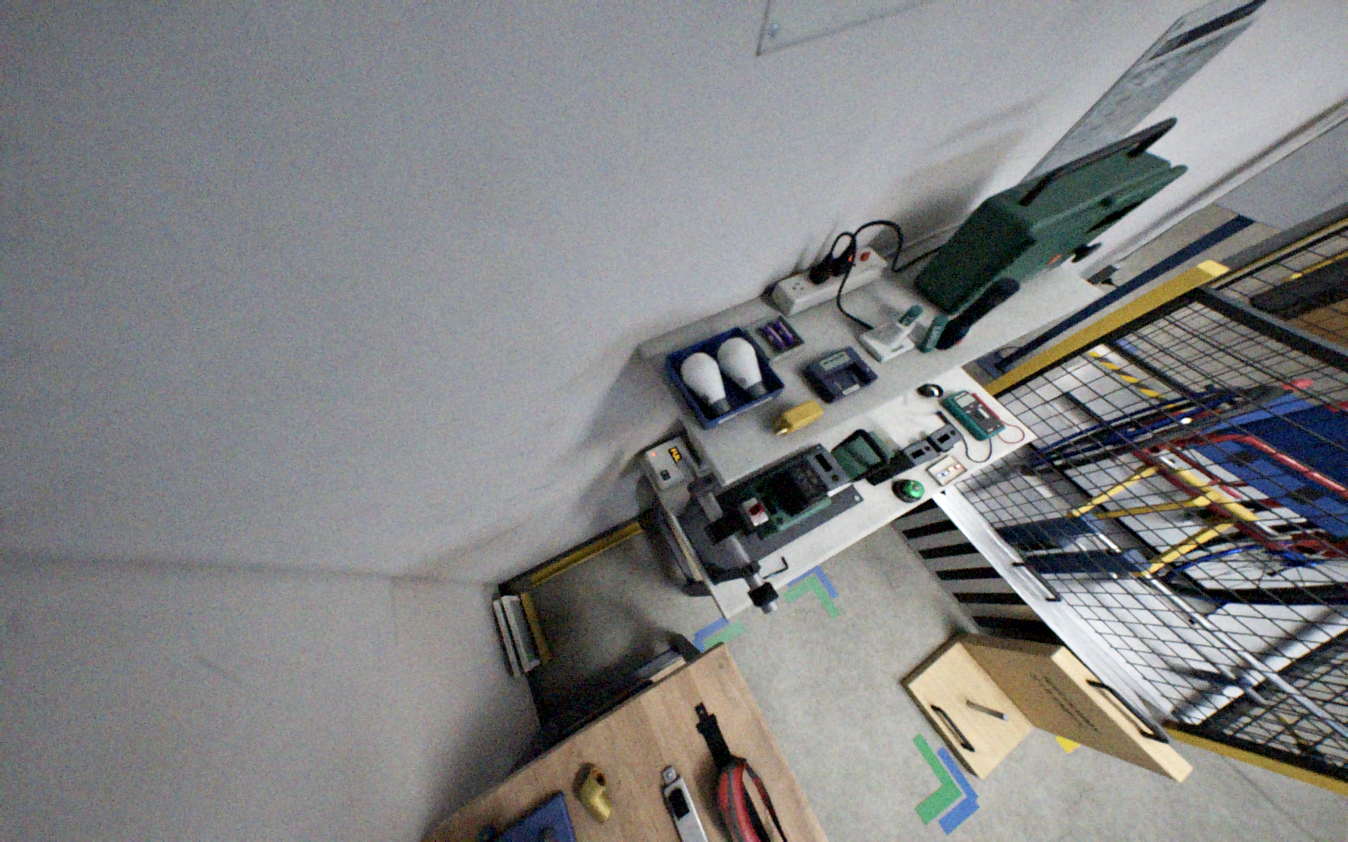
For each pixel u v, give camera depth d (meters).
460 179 0.296
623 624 1.651
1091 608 1.485
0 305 0.259
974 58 0.445
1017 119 0.579
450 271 0.352
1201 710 1.367
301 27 0.213
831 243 0.612
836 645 1.635
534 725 1.359
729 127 0.364
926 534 1.693
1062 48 0.506
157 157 0.230
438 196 0.298
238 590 0.586
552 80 0.273
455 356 0.440
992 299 0.510
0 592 0.408
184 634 0.507
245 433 0.401
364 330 0.363
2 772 0.373
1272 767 1.175
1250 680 1.412
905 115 0.461
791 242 0.559
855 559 1.793
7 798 0.371
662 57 0.293
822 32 0.335
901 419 1.100
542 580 1.670
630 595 1.702
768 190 0.453
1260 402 1.182
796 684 1.569
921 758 1.481
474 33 0.239
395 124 0.255
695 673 0.812
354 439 0.479
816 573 1.759
